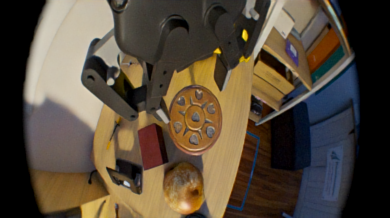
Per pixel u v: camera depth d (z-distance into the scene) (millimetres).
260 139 1073
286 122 809
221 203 225
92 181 239
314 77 325
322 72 245
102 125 277
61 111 126
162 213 222
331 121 480
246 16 61
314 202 465
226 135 264
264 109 1151
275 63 702
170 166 250
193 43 57
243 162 1028
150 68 71
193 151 179
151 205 227
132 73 315
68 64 124
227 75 108
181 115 193
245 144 1070
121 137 268
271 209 859
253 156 1036
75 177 171
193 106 196
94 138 267
